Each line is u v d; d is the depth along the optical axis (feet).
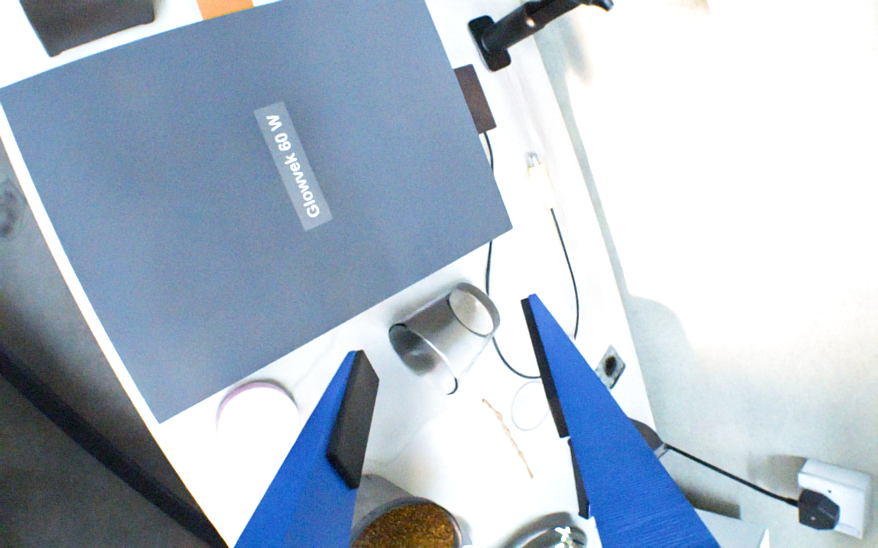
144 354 1.186
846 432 1.532
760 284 1.642
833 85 1.158
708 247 1.776
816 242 1.396
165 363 1.213
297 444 0.258
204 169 1.260
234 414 1.284
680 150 1.698
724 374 1.956
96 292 1.125
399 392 1.629
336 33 1.439
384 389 1.601
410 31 1.567
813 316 1.502
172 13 1.244
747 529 1.954
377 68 1.511
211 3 1.252
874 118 1.100
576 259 2.044
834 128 1.207
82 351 2.977
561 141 1.997
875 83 1.060
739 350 1.840
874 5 0.976
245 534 0.202
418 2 1.580
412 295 1.651
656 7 1.507
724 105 1.474
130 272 1.168
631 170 1.933
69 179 1.087
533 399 1.933
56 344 2.888
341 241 1.462
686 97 1.579
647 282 2.129
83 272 1.109
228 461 1.343
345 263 1.469
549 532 1.992
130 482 2.743
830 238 1.350
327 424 0.269
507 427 1.868
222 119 1.280
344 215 1.466
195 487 1.295
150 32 1.217
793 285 1.527
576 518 2.091
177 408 1.226
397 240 1.555
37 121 1.040
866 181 1.187
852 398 1.470
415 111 1.581
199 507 3.360
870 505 1.518
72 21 0.991
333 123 1.443
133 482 2.753
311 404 1.475
